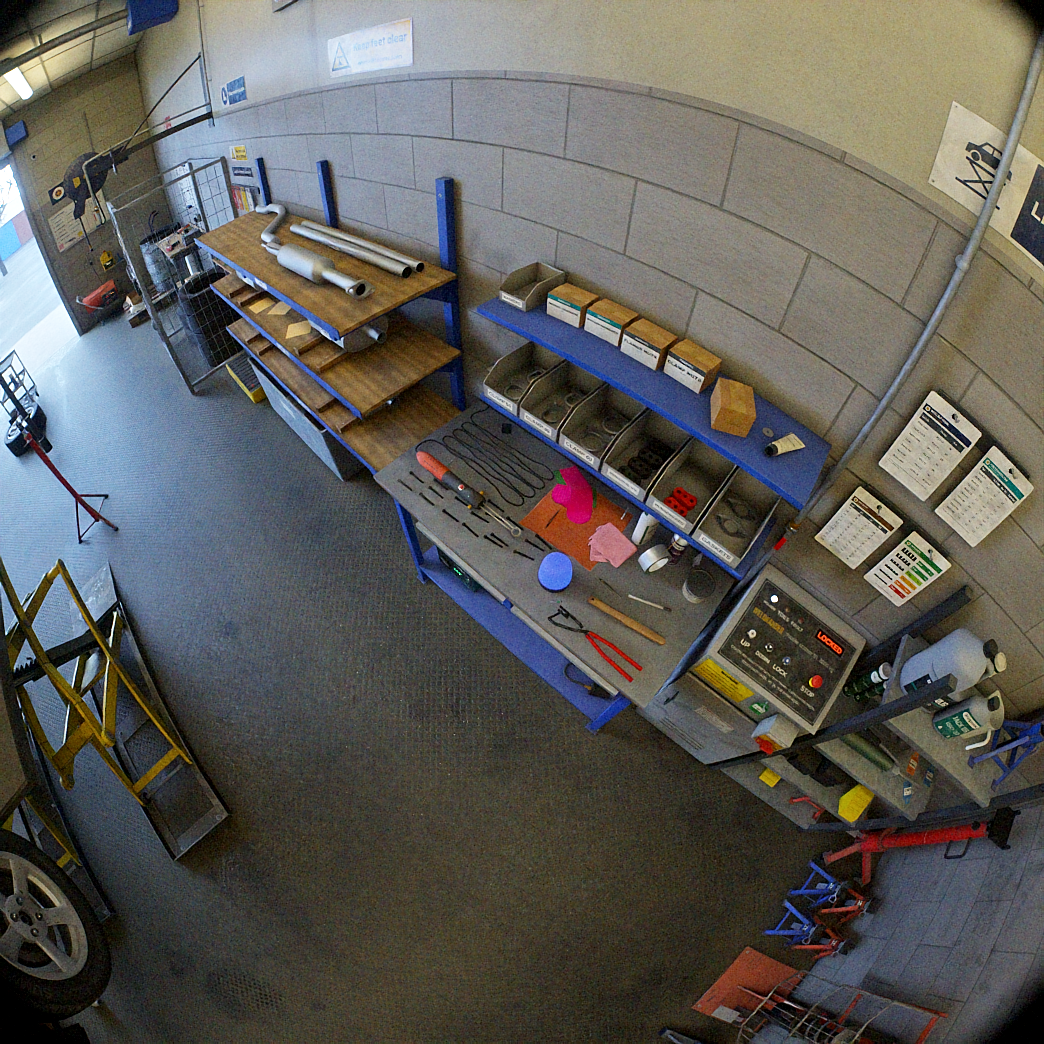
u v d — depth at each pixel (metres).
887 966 0.802
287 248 1.517
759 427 1.016
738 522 1.265
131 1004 0.691
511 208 1.226
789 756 1.517
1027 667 0.730
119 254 4.169
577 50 0.718
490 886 1.634
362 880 1.595
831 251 0.716
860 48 0.346
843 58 0.389
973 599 0.845
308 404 2.153
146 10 0.966
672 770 1.972
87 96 1.996
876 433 0.886
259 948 1.257
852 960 1.025
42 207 2.572
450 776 1.938
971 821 1.082
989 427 0.632
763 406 1.062
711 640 1.457
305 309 1.388
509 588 1.537
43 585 1.492
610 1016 1.192
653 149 0.826
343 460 2.749
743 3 0.415
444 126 1.130
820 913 1.410
